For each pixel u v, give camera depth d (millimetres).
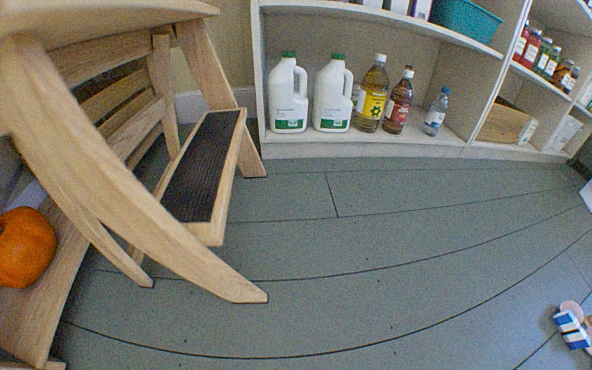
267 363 274
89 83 604
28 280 201
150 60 600
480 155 745
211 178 269
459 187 609
